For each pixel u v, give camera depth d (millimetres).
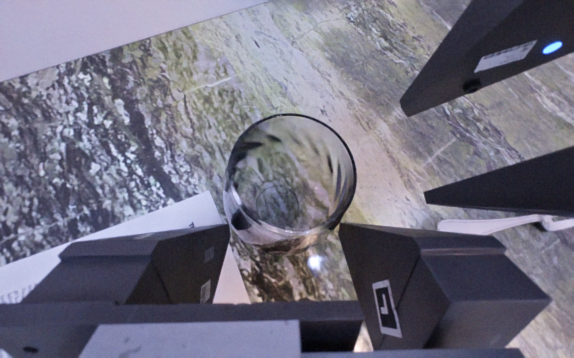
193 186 216
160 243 68
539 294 56
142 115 232
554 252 245
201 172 221
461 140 277
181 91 247
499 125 293
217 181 221
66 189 200
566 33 72
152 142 224
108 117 227
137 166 215
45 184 200
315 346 53
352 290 206
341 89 277
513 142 287
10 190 194
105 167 211
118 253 63
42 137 212
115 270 61
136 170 214
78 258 63
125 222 198
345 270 210
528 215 234
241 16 293
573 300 231
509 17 64
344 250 146
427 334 63
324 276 206
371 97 279
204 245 107
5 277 175
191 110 241
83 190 202
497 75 89
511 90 317
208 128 237
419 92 96
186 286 87
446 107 291
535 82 329
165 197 210
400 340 78
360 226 115
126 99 235
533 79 330
